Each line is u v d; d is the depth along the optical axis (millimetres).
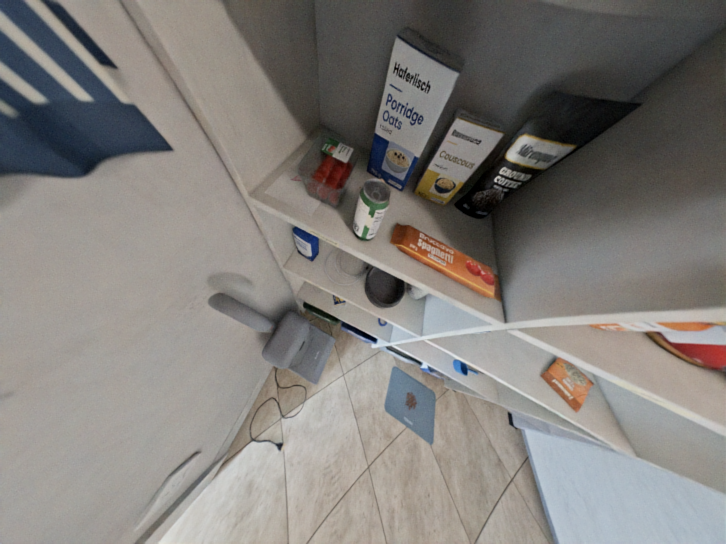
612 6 319
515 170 405
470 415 1319
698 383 400
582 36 345
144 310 326
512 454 1291
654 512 959
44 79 172
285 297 920
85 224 243
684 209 267
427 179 461
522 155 388
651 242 271
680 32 340
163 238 303
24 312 244
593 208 332
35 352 264
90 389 324
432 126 364
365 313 1014
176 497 736
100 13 219
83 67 175
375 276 702
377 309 665
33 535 379
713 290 232
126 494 504
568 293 308
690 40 343
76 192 232
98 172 237
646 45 346
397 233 400
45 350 268
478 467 1209
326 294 1011
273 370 1153
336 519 977
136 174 258
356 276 703
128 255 280
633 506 991
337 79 465
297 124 447
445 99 333
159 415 464
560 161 398
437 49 335
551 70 367
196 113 267
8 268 226
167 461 580
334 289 661
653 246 268
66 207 231
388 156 441
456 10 351
